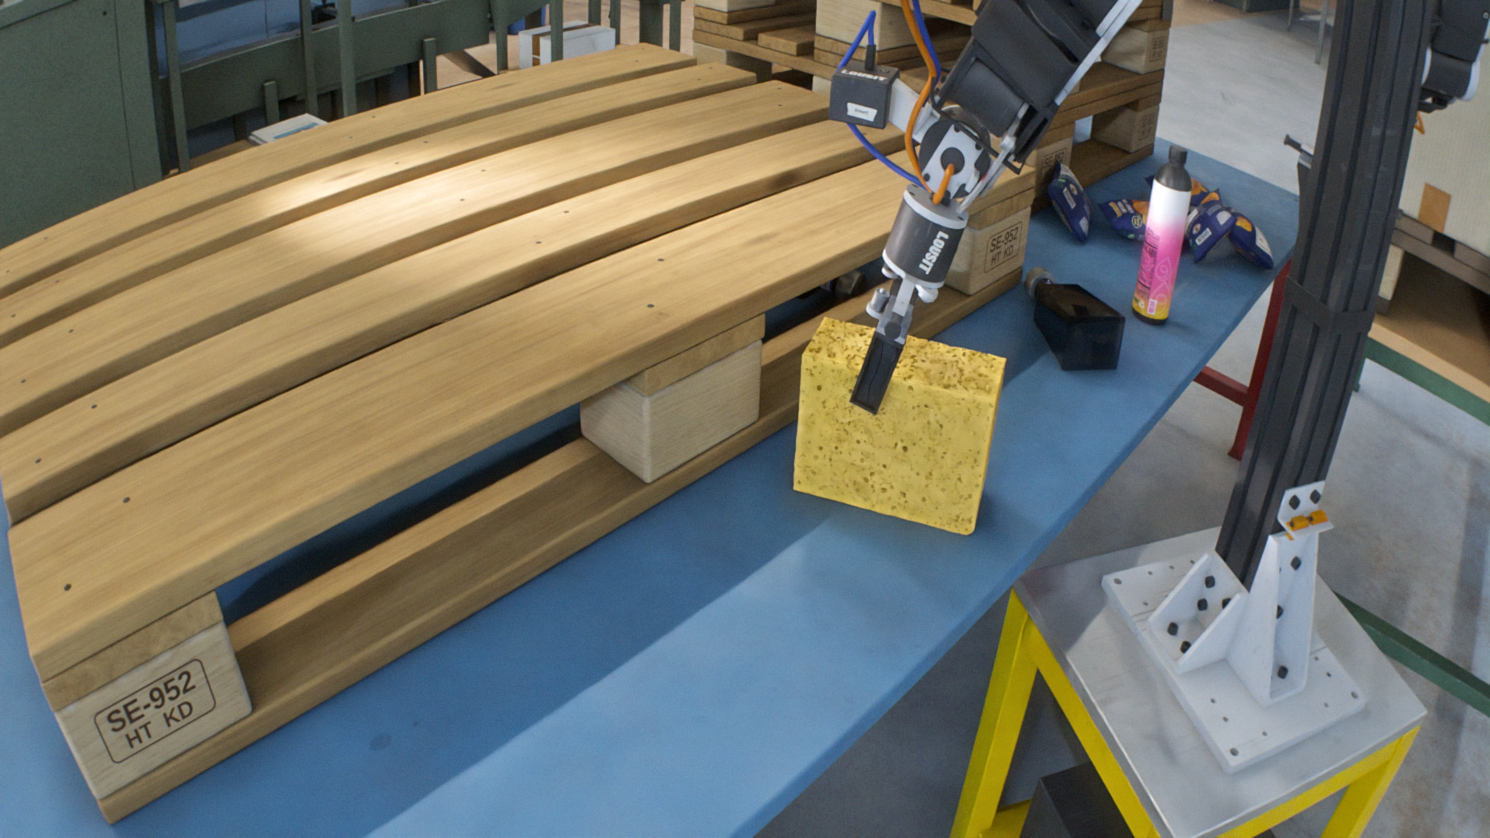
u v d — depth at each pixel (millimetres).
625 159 1132
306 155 1150
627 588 765
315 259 886
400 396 692
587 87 1435
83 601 482
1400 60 557
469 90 1390
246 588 722
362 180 1068
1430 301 1290
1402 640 1300
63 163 1744
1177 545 952
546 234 942
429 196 1024
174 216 1004
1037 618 873
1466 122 1031
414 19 2819
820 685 691
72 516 544
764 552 809
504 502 806
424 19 2846
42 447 604
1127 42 1685
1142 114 1742
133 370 737
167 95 2268
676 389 819
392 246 921
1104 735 761
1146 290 1186
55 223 1773
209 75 2353
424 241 949
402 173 1097
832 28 1636
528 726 643
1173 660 792
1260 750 709
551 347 760
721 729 654
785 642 725
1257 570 756
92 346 734
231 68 2401
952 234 753
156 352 752
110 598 488
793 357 1029
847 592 774
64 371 697
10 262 892
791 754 638
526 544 764
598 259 954
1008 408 1012
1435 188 1100
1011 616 925
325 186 1054
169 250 907
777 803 614
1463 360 1121
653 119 1270
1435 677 1248
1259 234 1396
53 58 1635
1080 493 894
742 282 870
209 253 933
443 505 834
